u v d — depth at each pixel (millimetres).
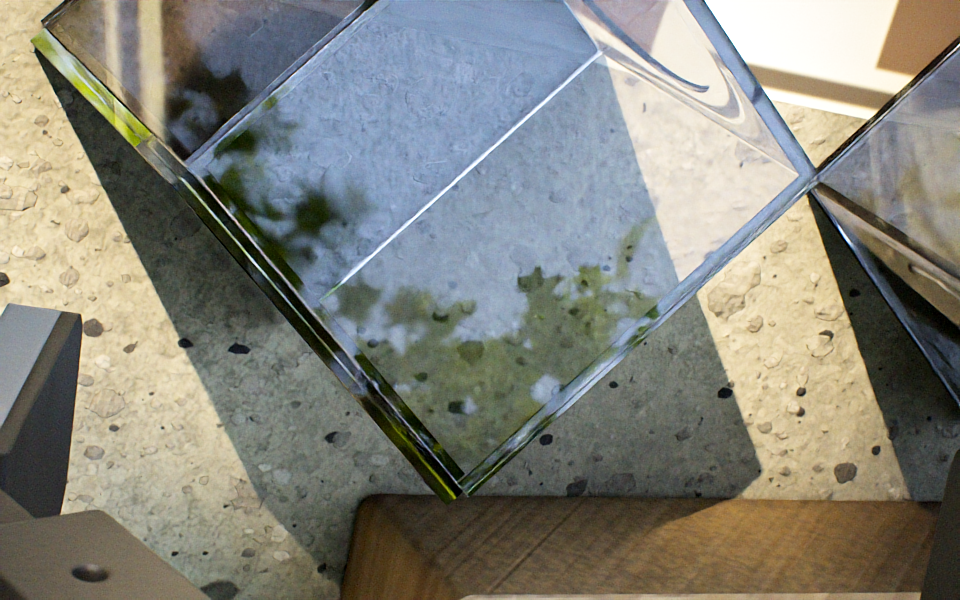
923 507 556
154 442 479
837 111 515
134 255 464
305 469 494
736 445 535
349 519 503
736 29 498
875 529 538
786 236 521
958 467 248
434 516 496
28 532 188
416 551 481
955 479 249
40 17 440
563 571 484
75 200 455
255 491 492
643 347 517
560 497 519
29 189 451
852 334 537
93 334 466
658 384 521
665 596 484
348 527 503
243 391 483
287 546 499
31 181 450
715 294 519
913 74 519
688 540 511
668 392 523
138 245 463
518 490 517
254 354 481
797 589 499
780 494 545
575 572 485
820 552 520
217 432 484
